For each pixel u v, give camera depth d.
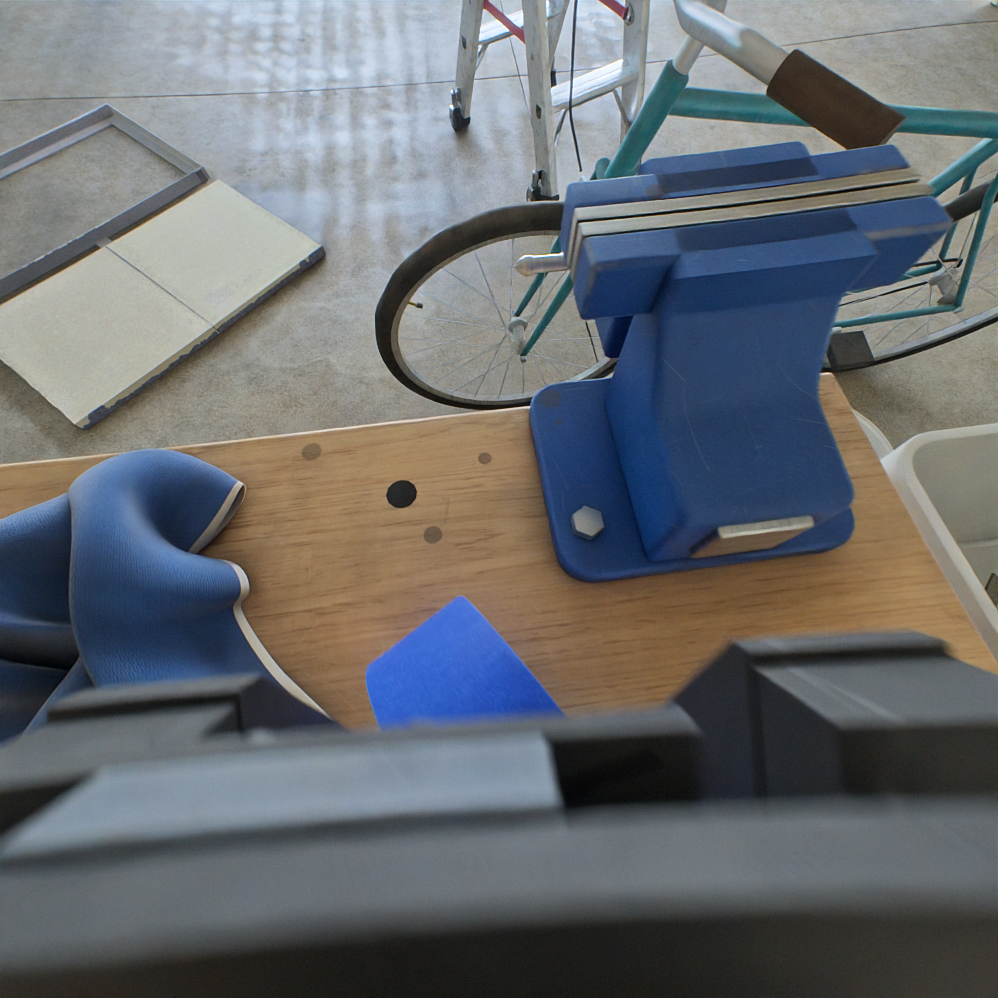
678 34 2.194
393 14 2.283
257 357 1.454
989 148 0.752
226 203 1.693
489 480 0.274
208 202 1.695
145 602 0.207
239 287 1.527
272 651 0.235
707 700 0.072
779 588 0.247
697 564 0.240
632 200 0.184
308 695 0.227
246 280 1.540
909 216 0.177
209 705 0.059
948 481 0.407
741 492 0.191
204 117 1.955
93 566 0.198
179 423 1.356
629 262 0.170
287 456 0.281
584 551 0.241
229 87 2.040
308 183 1.794
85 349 1.422
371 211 1.730
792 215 0.179
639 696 0.226
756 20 2.226
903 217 0.177
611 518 0.248
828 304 0.189
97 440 1.334
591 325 1.500
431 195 1.765
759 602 0.244
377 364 1.440
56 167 1.816
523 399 1.328
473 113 1.974
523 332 1.046
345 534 0.260
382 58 2.137
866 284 0.196
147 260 1.576
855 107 0.396
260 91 2.032
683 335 0.189
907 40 2.130
